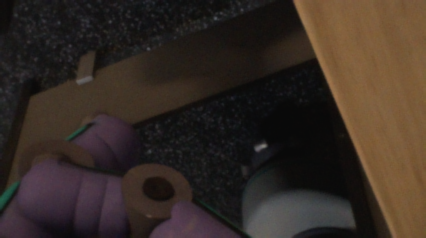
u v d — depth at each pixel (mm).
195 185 1051
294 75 1132
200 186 1045
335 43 262
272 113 1090
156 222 94
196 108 1185
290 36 1241
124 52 1498
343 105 284
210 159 1078
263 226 936
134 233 97
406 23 257
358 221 875
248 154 1048
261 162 1024
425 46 264
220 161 1064
